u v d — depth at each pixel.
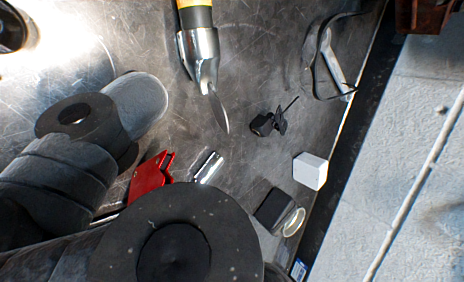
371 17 0.523
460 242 0.455
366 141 0.596
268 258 0.665
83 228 0.059
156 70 0.264
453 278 0.465
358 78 0.594
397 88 0.536
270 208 0.499
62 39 0.202
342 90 0.543
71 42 0.207
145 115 0.080
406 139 0.524
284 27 0.365
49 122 0.065
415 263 0.516
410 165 0.519
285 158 0.517
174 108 0.296
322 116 0.552
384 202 0.565
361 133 0.594
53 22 0.195
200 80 0.260
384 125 0.561
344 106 0.607
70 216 0.054
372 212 0.588
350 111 0.616
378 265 0.583
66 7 0.196
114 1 0.216
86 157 0.060
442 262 0.478
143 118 0.079
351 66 0.550
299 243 0.769
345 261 0.651
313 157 0.525
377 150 0.575
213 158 0.350
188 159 0.342
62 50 0.205
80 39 0.210
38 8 0.186
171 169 0.329
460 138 0.451
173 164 0.328
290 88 0.433
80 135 0.061
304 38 0.405
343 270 0.657
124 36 0.231
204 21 0.229
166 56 0.265
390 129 0.550
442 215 0.476
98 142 0.065
